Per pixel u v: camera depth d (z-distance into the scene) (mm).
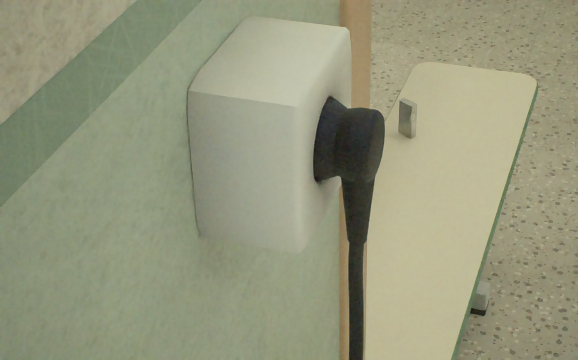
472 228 1647
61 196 356
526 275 2167
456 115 1930
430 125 1903
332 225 716
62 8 338
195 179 463
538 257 2214
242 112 438
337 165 466
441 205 1699
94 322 396
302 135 439
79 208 370
